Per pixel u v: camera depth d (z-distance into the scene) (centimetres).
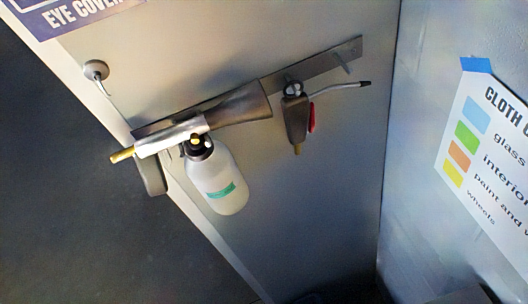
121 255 217.7
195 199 79.0
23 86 319.8
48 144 278.0
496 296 67.7
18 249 235.6
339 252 132.5
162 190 62.8
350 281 164.6
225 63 54.7
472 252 68.9
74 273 218.5
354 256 140.9
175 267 206.6
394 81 69.7
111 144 264.9
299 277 139.4
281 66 58.5
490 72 44.2
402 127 74.6
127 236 223.4
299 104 59.8
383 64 65.7
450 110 55.9
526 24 38.0
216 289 195.4
